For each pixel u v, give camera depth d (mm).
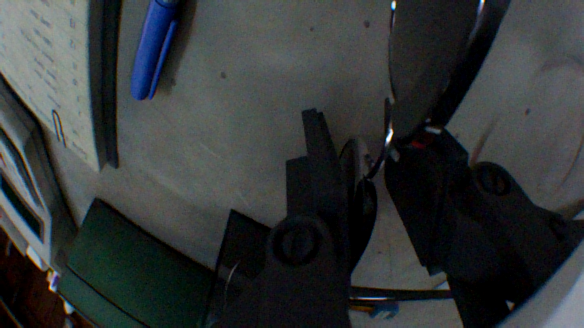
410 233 69
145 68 80
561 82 53
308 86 89
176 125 112
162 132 116
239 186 132
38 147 141
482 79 70
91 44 73
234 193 137
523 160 84
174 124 112
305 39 78
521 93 66
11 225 174
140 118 113
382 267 164
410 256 150
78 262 148
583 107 51
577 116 56
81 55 73
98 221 175
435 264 57
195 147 119
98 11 68
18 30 61
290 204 59
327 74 85
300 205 57
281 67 86
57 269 228
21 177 134
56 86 86
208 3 74
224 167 125
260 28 78
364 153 74
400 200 75
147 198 162
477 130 83
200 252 199
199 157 123
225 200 143
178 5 70
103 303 148
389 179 85
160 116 110
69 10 60
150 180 146
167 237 197
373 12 68
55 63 76
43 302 1123
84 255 154
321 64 83
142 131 119
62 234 233
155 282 184
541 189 91
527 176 89
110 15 74
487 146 87
